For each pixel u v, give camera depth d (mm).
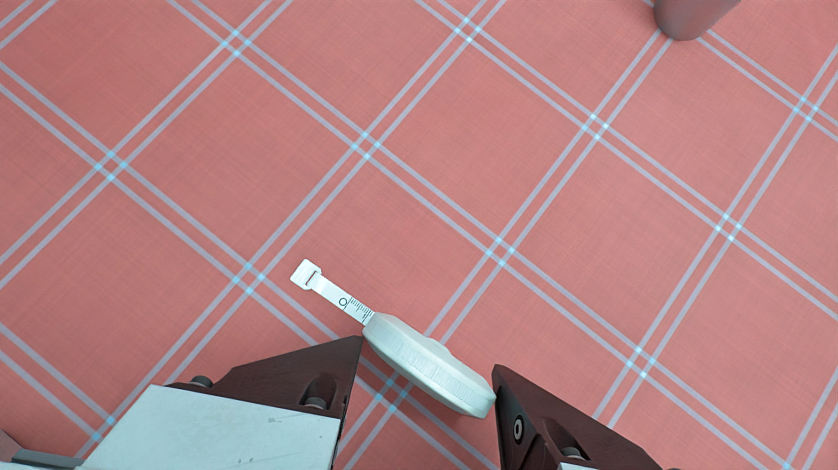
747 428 188
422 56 207
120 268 180
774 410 190
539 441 112
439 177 197
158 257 182
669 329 193
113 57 196
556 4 217
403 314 186
